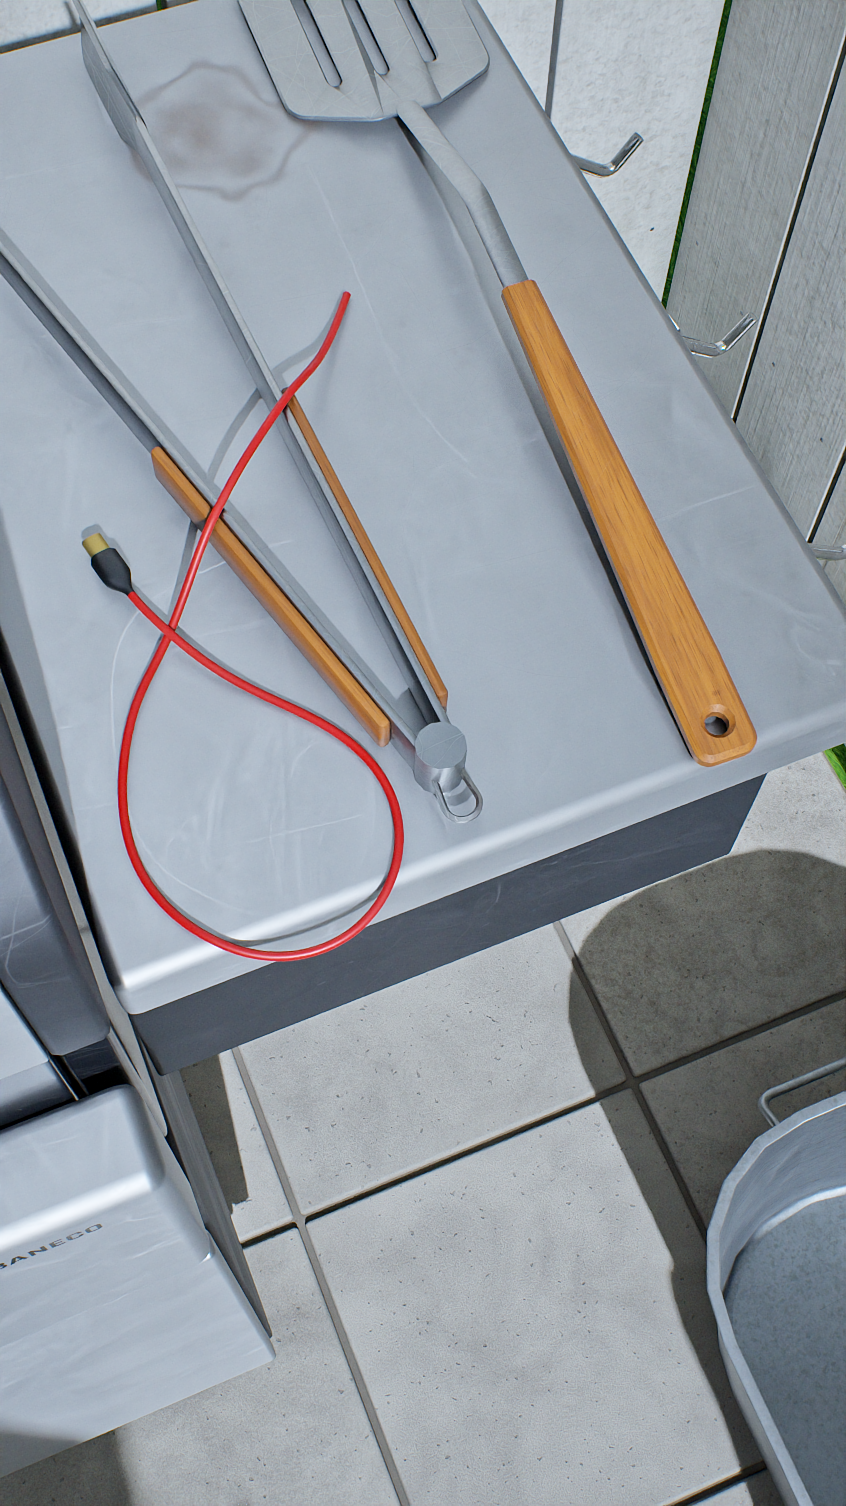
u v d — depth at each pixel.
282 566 0.619
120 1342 0.915
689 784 0.594
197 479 0.608
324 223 0.693
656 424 0.650
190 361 0.661
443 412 0.651
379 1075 1.450
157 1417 1.326
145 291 0.676
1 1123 0.594
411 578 0.617
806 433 1.407
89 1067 0.601
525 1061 1.457
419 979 1.489
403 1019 1.473
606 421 0.650
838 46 1.162
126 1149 0.588
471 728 0.590
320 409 0.651
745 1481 1.311
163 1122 0.711
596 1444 1.321
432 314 0.672
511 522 0.629
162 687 0.596
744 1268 1.378
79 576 0.616
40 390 0.653
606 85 1.307
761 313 1.409
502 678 0.599
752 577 0.619
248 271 0.681
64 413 0.649
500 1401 1.334
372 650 0.604
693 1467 1.315
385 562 0.620
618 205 1.438
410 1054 1.459
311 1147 1.422
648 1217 1.399
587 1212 1.401
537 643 0.606
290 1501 1.300
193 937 0.555
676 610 0.596
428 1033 1.467
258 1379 1.339
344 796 0.578
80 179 0.702
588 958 1.499
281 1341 1.352
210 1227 0.842
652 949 1.504
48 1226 0.579
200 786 0.579
